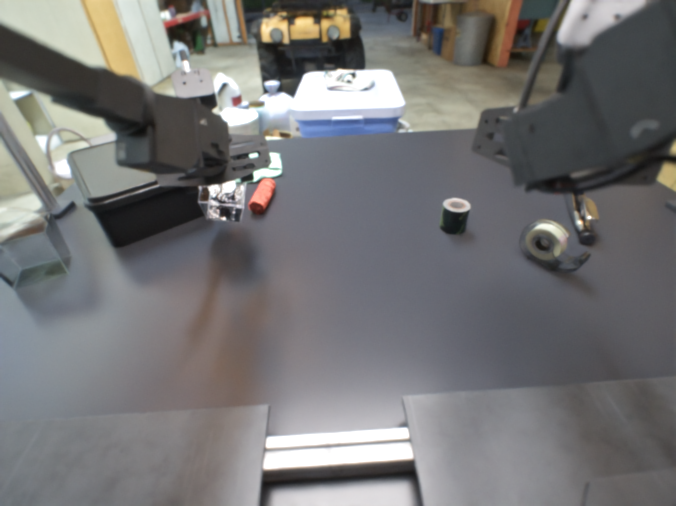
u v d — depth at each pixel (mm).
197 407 402
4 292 568
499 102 3595
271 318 503
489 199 742
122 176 656
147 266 607
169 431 346
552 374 418
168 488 307
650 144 164
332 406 397
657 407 346
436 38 5667
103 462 325
